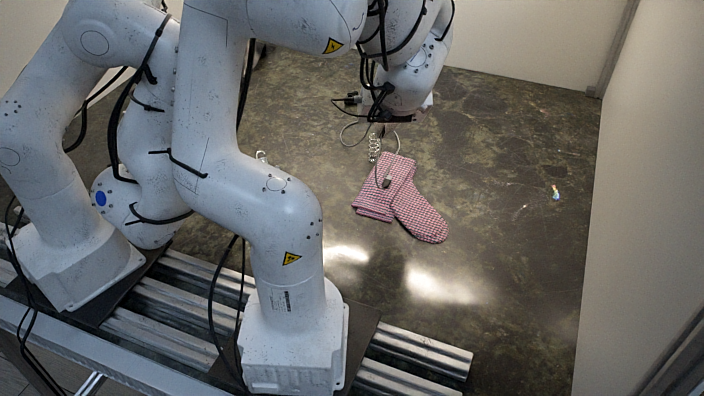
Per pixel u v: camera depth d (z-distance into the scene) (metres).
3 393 1.601
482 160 1.022
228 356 0.679
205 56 0.488
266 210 0.488
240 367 0.668
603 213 0.797
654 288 0.464
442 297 0.786
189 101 0.503
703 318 0.299
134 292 0.768
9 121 0.590
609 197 0.784
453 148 1.051
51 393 1.256
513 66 1.226
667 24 0.709
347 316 0.716
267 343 0.608
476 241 0.868
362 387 0.678
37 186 0.637
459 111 1.147
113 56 0.526
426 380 0.657
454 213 0.916
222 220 0.520
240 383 0.615
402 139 1.075
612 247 0.673
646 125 0.671
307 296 0.570
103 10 0.499
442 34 0.640
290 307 0.572
